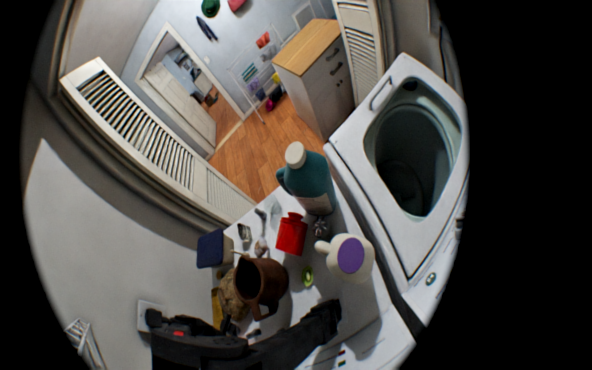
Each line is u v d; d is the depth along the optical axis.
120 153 0.538
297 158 0.293
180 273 0.600
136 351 0.218
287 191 0.460
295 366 0.108
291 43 1.407
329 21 1.100
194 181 0.881
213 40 2.061
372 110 0.420
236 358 0.088
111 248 0.373
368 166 0.371
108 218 0.419
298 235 0.390
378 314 0.169
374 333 0.133
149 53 1.864
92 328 0.136
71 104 0.325
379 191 0.315
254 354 0.099
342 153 0.463
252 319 0.406
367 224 0.331
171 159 0.805
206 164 1.107
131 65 1.860
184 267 0.639
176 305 0.480
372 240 0.325
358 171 0.393
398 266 0.188
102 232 0.367
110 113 0.556
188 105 3.079
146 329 0.293
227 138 3.097
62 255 0.162
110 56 1.183
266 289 0.308
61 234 0.188
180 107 2.783
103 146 0.487
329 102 1.251
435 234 0.115
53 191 0.203
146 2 1.218
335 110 1.319
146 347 0.259
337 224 0.385
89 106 0.396
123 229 0.464
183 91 3.160
